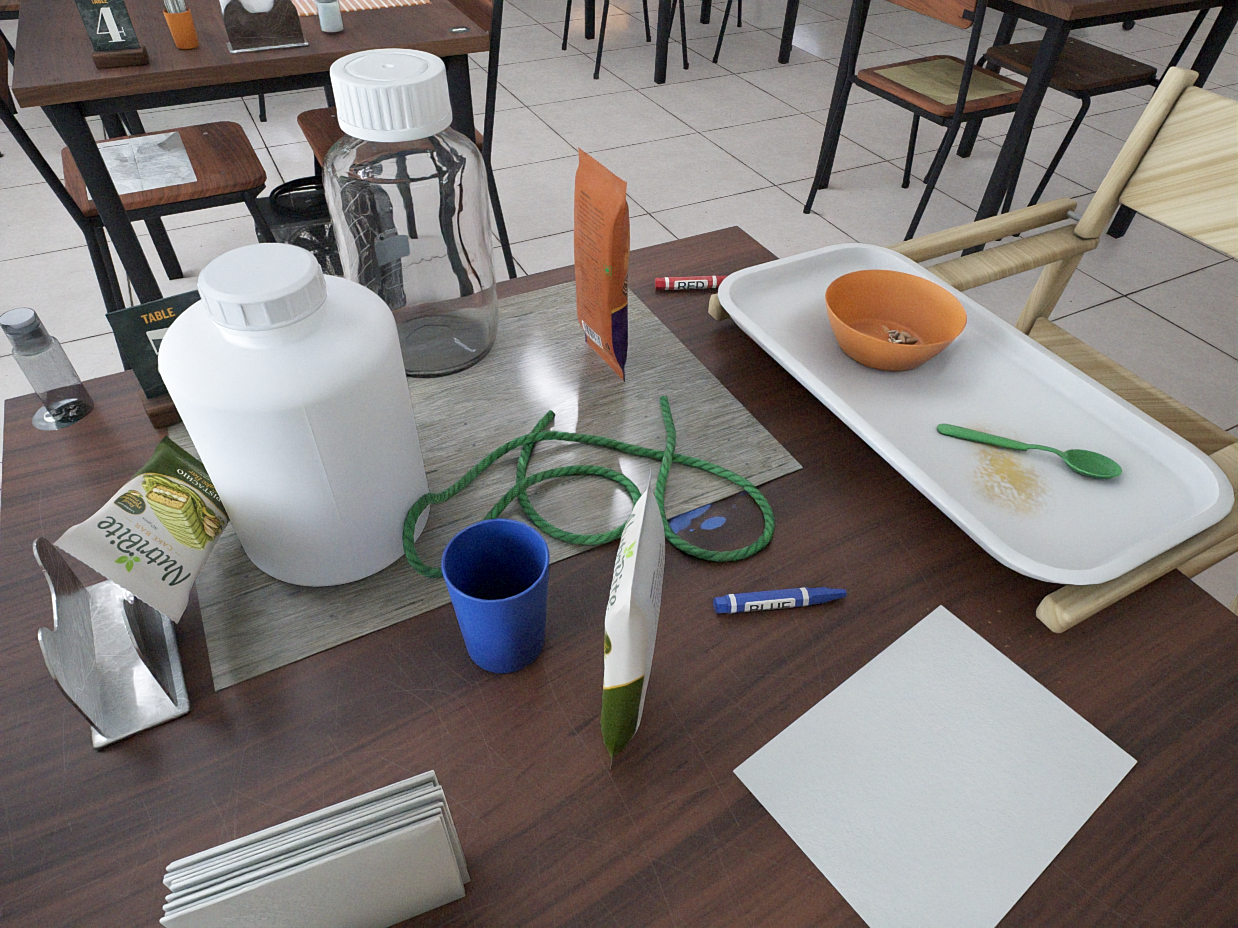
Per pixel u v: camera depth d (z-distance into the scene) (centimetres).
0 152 276.0
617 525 61.8
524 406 71.8
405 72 59.1
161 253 217.2
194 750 48.0
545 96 333.8
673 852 44.5
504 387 73.7
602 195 63.5
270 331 44.5
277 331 44.7
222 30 147.3
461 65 155.1
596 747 48.9
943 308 72.5
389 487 52.7
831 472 67.0
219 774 47.0
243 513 50.8
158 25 148.3
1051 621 53.8
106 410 70.0
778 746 49.1
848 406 64.2
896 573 59.4
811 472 67.0
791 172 286.6
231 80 136.2
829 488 65.7
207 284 43.8
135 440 67.3
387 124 58.9
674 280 86.1
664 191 272.5
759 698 51.6
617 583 37.5
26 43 138.9
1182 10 202.0
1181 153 85.6
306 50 140.6
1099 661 54.4
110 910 41.6
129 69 131.2
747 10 436.4
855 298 75.2
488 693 51.3
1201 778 48.6
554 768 47.8
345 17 155.4
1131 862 44.9
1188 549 57.2
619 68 361.8
